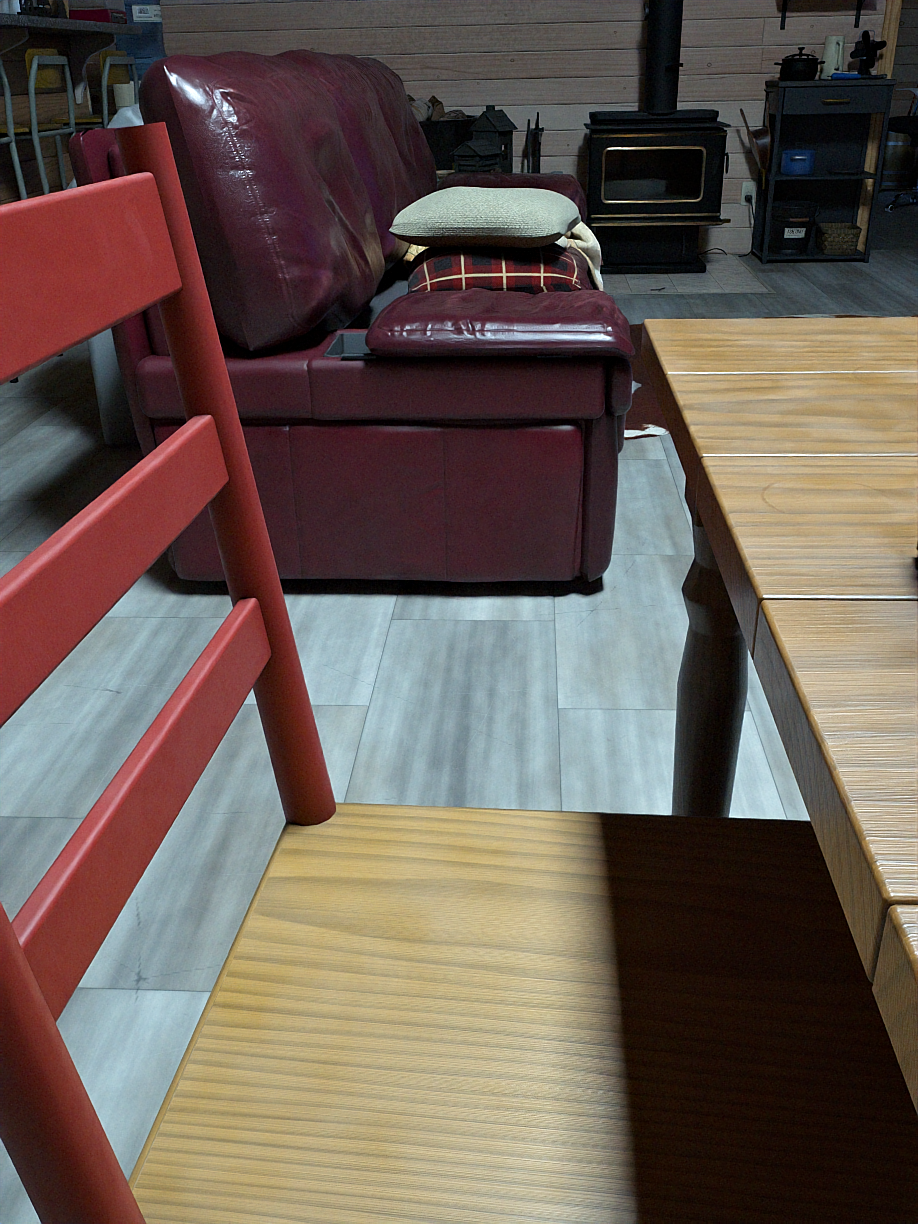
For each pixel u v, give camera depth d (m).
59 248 0.490
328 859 0.738
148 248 0.579
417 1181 0.524
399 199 2.885
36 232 0.472
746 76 5.337
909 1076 0.251
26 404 3.402
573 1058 0.586
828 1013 0.610
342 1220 0.507
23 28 3.895
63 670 1.884
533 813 0.778
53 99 4.618
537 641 1.942
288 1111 0.561
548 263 2.262
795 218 5.326
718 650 0.899
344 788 1.559
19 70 4.311
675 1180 0.521
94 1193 0.445
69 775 1.602
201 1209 0.513
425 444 1.956
